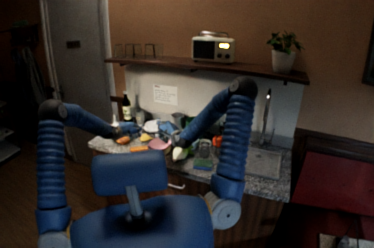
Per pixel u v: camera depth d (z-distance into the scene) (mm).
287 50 1056
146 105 1799
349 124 1260
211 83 1500
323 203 1412
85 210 2022
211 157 1381
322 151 1327
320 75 1219
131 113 1759
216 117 918
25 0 1872
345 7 974
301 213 1477
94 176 522
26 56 2008
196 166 1265
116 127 1159
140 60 1391
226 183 712
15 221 1744
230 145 742
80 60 1932
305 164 1362
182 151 1332
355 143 1270
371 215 1280
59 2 1726
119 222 604
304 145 1397
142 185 550
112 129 1079
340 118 1273
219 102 857
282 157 1378
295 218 1440
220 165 750
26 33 2088
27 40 1944
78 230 537
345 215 1401
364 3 915
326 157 1294
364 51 1033
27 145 3030
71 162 2720
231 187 709
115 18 1582
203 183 1262
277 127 1452
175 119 1592
